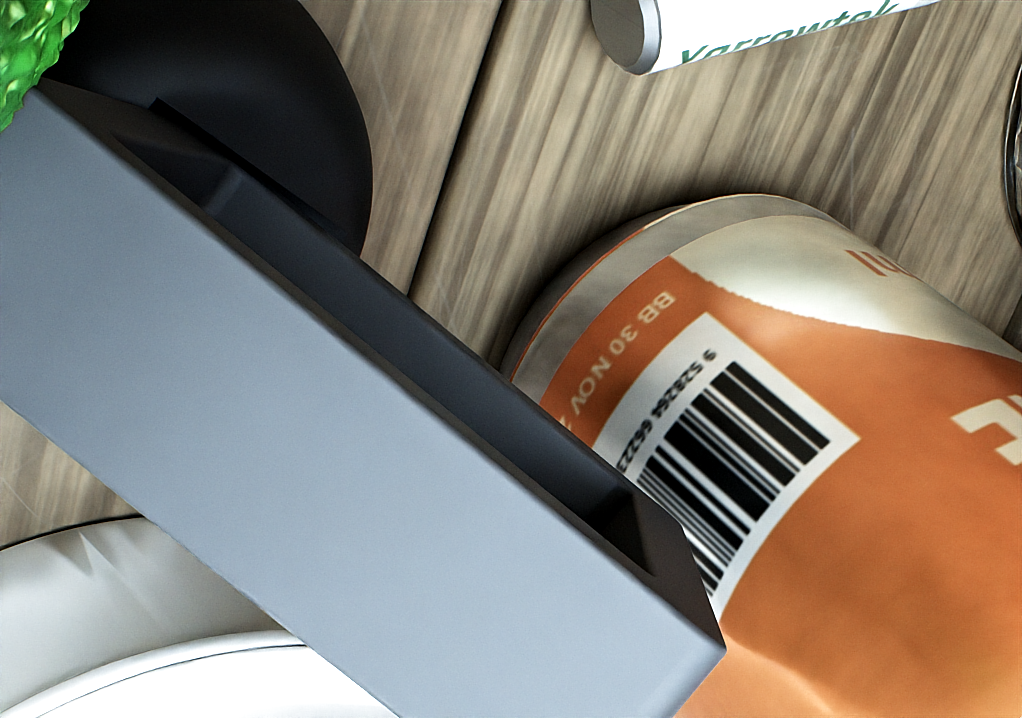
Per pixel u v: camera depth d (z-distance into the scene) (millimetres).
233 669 209
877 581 199
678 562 173
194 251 134
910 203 280
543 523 140
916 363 214
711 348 221
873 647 197
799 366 216
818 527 205
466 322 244
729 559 211
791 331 219
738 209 238
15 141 131
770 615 207
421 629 142
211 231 134
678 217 237
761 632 208
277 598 140
